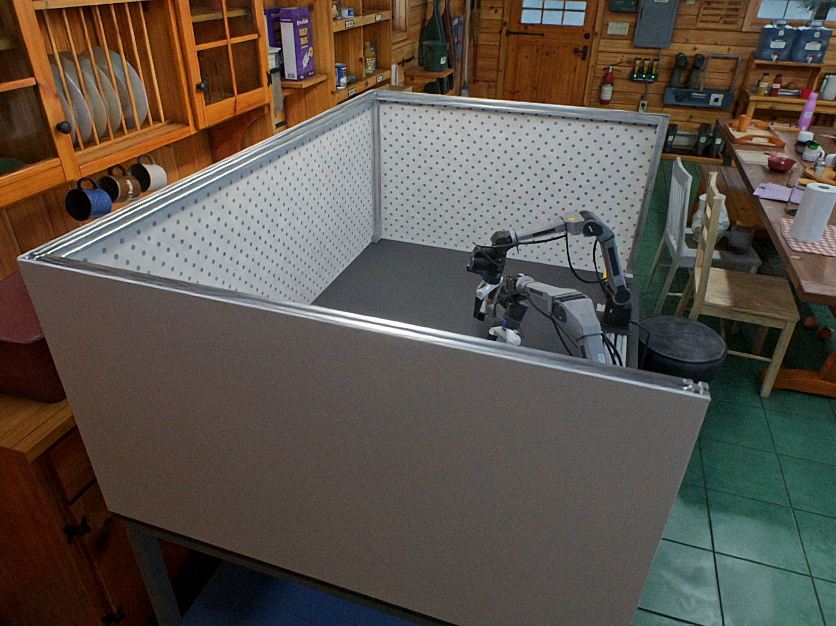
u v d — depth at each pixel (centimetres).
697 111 645.2
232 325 94.7
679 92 637.6
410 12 461.1
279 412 101.3
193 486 120.9
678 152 646.9
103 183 173.9
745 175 347.3
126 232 126.9
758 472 248.1
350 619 165.8
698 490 239.0
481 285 193.3
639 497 85.4
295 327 90.6
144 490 127.7
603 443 82.8
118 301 100.6
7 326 154.5
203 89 187.7
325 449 102.2
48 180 143.1
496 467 91.5
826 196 252.9
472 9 644.8
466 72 637.9
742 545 217.0
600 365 79.9
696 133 651.7
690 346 256.8
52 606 168.4
